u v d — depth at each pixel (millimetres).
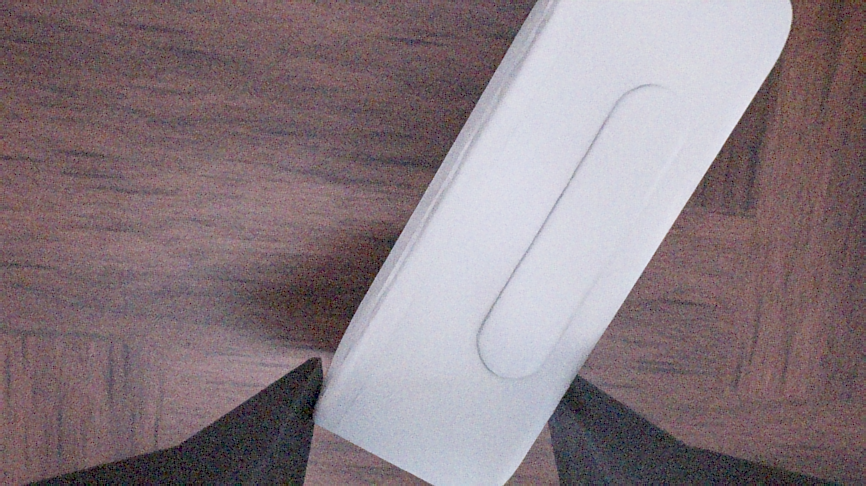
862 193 184
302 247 179
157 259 177
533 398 109
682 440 194
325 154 175
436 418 108
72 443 184
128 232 175
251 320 181
